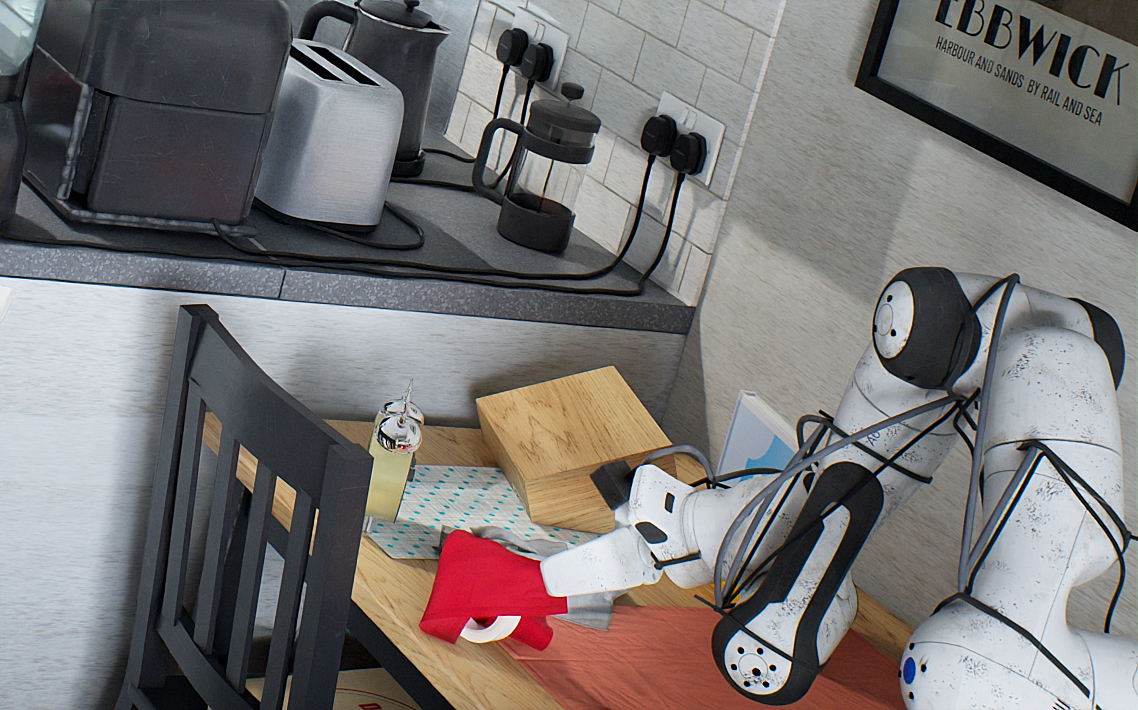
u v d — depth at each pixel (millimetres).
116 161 3301
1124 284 2981
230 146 3360
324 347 3408
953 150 3242
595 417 3291
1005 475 2237
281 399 2881
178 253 3298
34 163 3400
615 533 2666
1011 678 2130
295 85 3530
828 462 2507
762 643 2526
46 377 3258
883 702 2928
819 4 3490
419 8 4325
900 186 3315
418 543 3043
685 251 3655
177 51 3289
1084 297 3031
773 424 3058
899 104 3307
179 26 3282
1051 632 2154
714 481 2682
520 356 3537
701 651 2942
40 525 3314
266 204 3550
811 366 3418
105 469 3329
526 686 2753
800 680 2529
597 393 3353
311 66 3634
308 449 2835
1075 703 2136
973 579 2170
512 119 4061
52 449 3290
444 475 3267
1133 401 2950
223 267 3314
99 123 3327
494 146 4095
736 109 3597
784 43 3542
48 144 3370
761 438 3078
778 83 3543
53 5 3403
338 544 2786
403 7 3950
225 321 3338
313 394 3422
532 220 3703
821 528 2495
